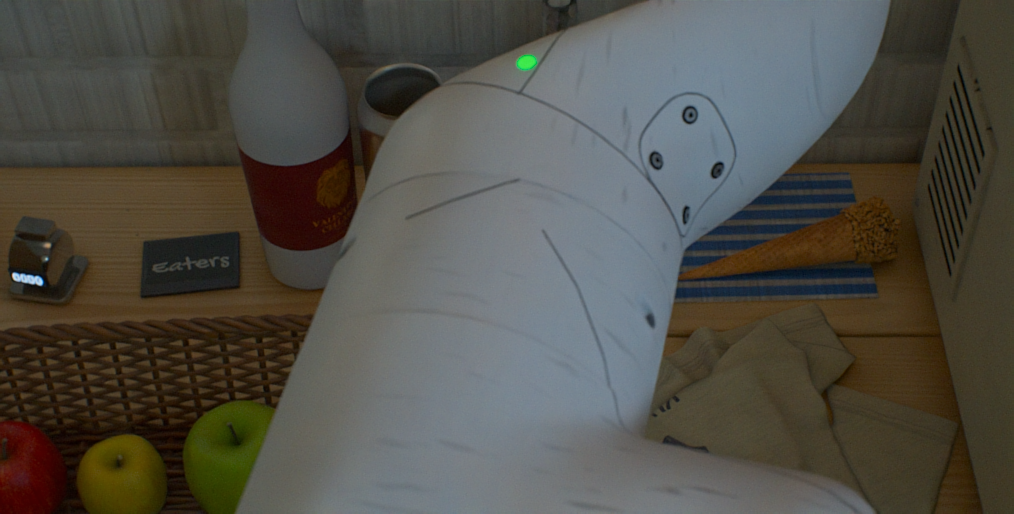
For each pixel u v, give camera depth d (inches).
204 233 46.73
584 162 14.16
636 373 13.67
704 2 15.03
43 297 44.72
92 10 44.63
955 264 40.60
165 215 47.30
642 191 14.46
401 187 14.22
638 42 14.83
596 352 13.22
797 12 15.39
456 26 44.89
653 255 14.33
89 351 39.67
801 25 15.44
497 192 13.75
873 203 44.49
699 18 14.98
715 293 44.56
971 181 39.02
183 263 45.64
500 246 13.37
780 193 47.38
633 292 13.87
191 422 41.20
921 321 43.73
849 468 40.02
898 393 41.96
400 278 13.30
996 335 37.31
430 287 13.11
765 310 44.14
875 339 43.30
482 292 13.05
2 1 44.43
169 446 40.80
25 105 47.40
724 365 41.55
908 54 45.55
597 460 12.23
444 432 12.14
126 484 37.82
